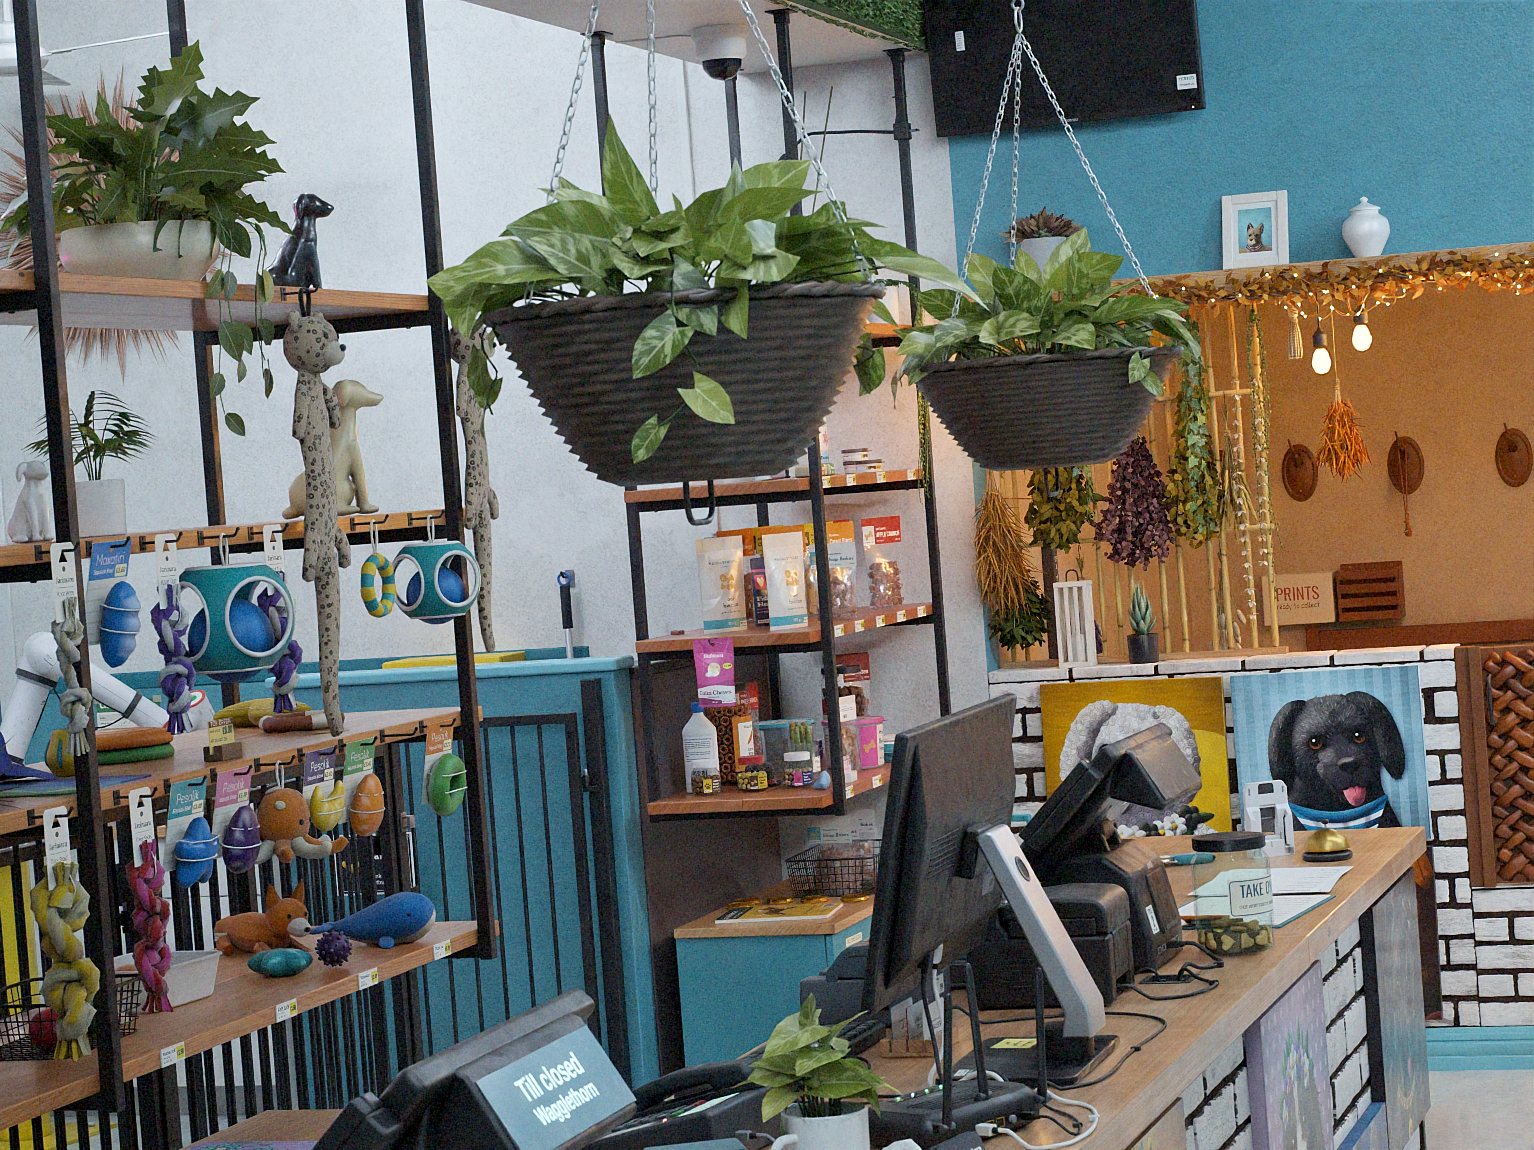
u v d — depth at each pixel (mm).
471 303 2822
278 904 5854
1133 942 4691
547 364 2863
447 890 8347
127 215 5182
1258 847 4790
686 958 8238
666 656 8169
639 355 2768
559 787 8239
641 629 8185
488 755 8205
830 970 4417
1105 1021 4057
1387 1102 5619
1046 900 4062
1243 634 11652
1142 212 8888
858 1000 4406
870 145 9112
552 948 8266
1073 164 8940
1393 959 5779
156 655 9872
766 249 2804
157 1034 5078
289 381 9692
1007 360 4362
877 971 3820
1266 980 4606
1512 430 11322
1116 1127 3718
